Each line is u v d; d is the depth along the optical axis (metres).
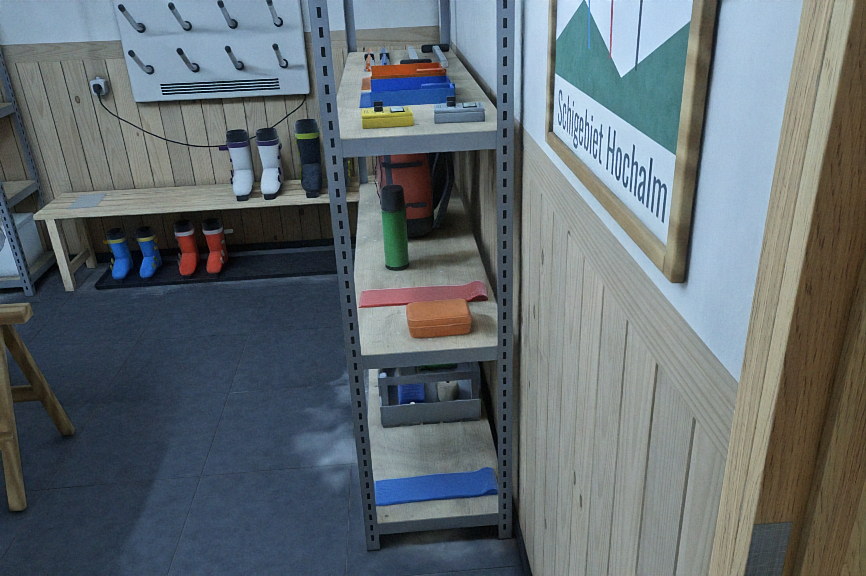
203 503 2.296
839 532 0.627
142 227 3.929
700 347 0.727
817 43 0.480
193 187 3.970
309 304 3.565
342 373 2.967
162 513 2.264
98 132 3.870
